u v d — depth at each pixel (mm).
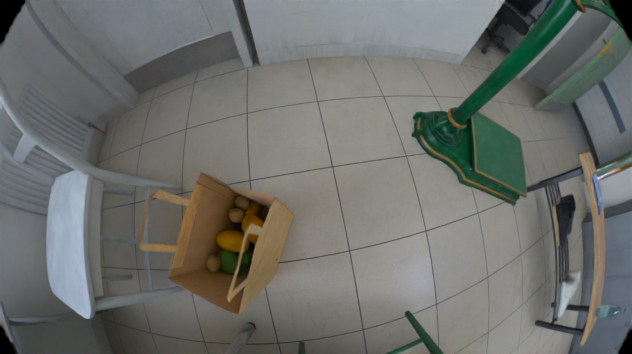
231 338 569
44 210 302
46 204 320
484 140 685
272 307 614
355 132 797
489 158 662
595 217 263
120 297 299
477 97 483
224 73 888
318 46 839
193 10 545
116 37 450
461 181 736
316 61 910
